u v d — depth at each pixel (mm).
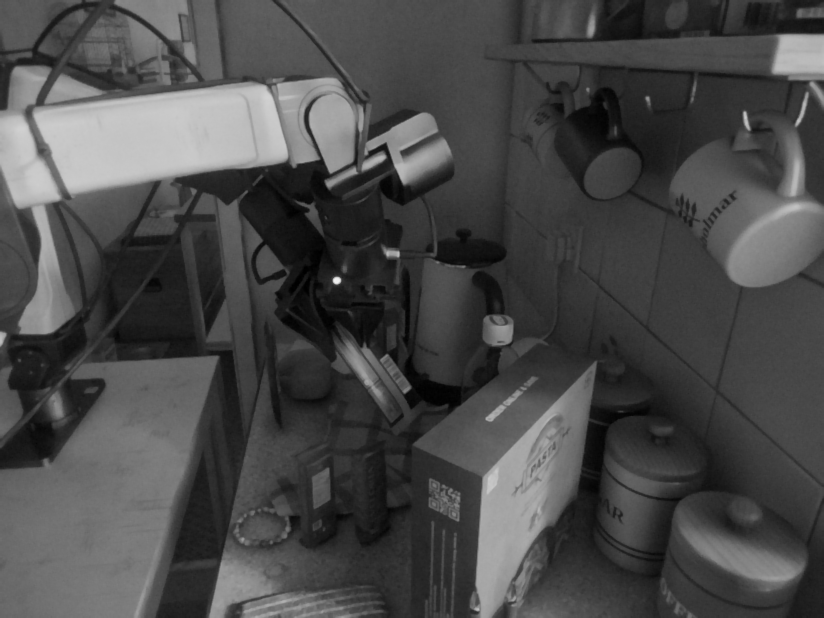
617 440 590
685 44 374
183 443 773
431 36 1250
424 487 450
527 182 1234
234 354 1486
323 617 542
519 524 499
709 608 466
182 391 890
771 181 421
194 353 2984
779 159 524
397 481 697
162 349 3017
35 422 779
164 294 3049
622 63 457
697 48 361
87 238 2921
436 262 837
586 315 959
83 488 693
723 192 436
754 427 572
